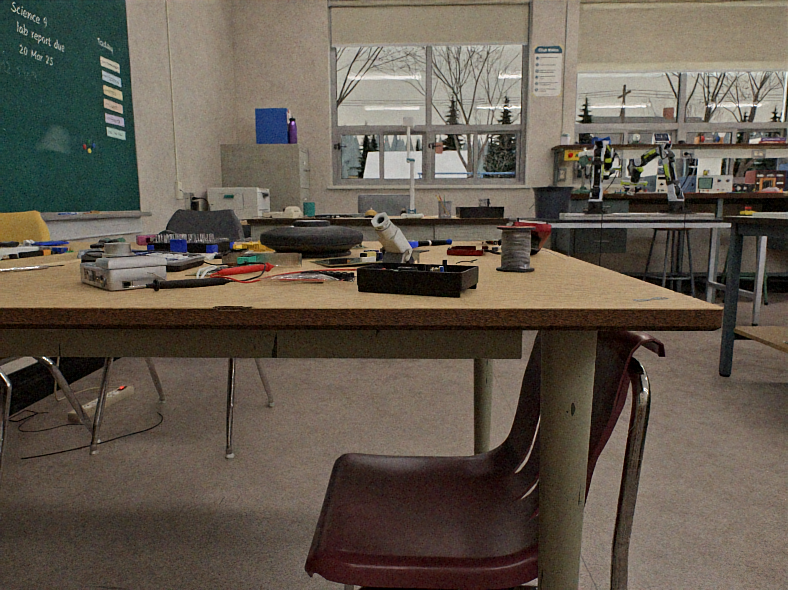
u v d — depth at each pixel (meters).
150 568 1.304
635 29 5.064
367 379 2.709
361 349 0.566
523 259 0.752
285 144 4.734
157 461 1.849
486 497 0.901
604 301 0.523
